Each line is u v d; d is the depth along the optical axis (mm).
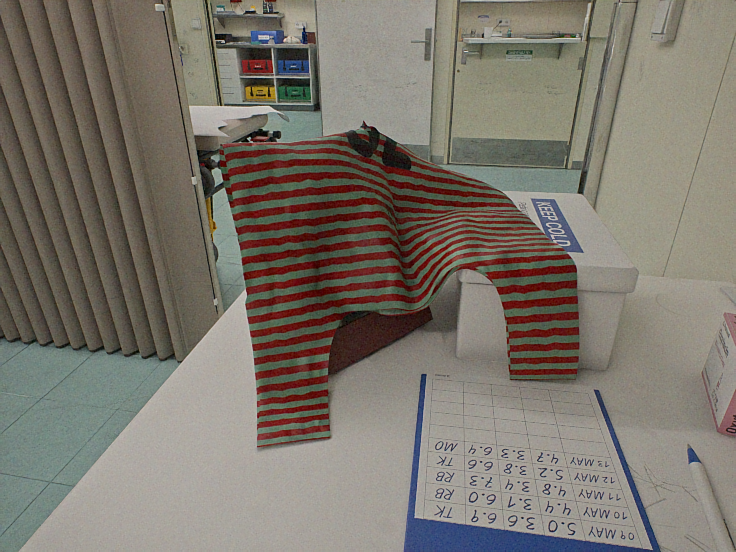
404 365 473
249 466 367
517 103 4065
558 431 391
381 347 499
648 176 981
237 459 373
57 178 1581
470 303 450
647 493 343
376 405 424
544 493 340
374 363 476
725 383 393
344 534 317
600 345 448
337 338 464
